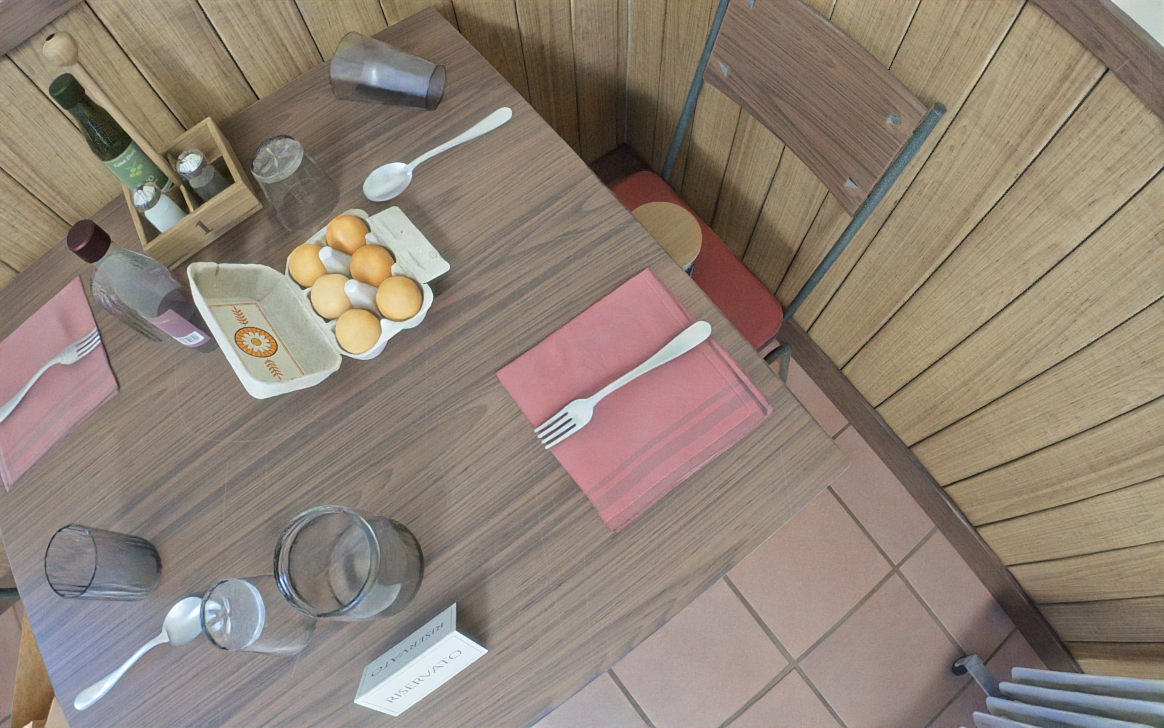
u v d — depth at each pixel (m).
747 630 1.199
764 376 0.599
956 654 1.165
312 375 0.526
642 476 0.564
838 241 0.841
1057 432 0.820
